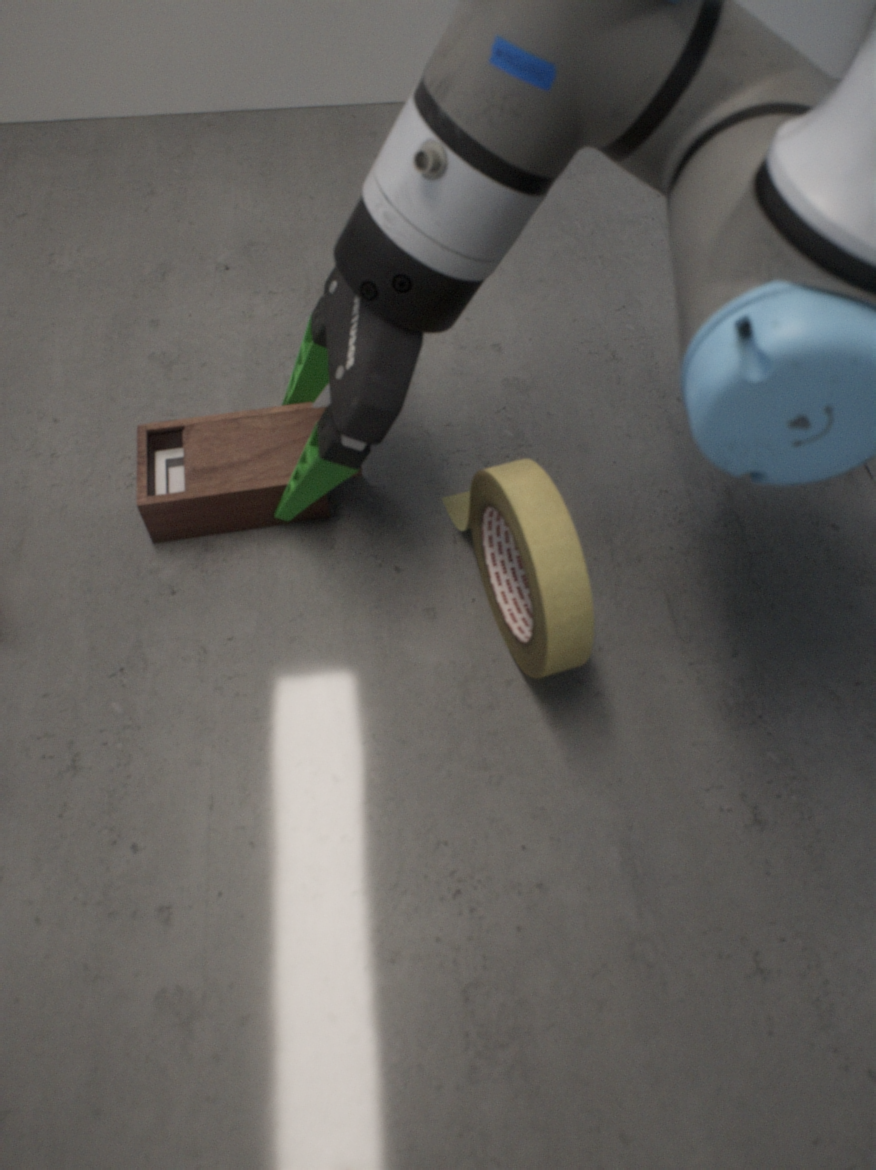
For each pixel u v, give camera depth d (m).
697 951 0.344
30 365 0.532
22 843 0.367
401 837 0.369
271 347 0.541
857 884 0.359
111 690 0.408
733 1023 0.330
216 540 0.457
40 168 0.652
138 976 0.338
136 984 0.337
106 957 0.342
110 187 0.638
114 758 0.389
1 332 0.549
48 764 0.387
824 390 0.245
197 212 0.621
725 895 0.356
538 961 0.342
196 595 0.438
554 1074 0.320
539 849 0.366
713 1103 0.315
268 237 0.605
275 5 0.641
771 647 0.422
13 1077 0.319
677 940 0.346
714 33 0.298
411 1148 0.307
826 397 0.247
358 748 0.392
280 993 0.335
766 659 0.418
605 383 0.524
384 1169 0.304
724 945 0.345
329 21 0.654
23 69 0.657
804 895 0.356
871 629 0.427
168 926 0.349
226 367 0.531
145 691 0.408
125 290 0.572
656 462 0.489
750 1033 0.328
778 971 0.340
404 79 0.693
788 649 0.421
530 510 0.349
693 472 0.484
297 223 0.614
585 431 0.502
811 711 0.403
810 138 0.233
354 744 0.393
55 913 0.351
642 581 0.443
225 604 0.435
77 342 0.544
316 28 0.656
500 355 0.538
